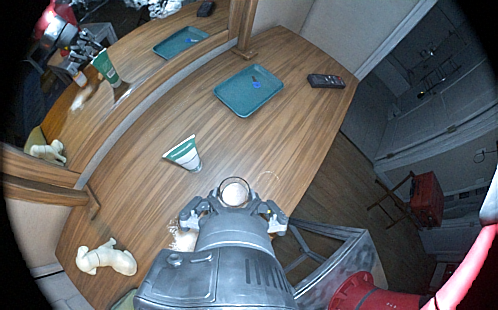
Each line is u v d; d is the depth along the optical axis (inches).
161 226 11.52
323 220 48.44
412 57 68.33
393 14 16.10
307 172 15.55
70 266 6.35
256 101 16.77
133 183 12.03
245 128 15.73
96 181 10.98
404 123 52.89
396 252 49.14
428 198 27.13
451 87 25.43
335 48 34.53
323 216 48.87
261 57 19.50
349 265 13.64
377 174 58.21
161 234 11.29
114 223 10.37
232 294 2.15
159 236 11.19
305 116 17.61
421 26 43.09
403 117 56.73
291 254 43.26
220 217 5.29
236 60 18.50
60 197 5.86
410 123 47.82
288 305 2.18
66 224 8.13
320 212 49.12
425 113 39.52
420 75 62.36
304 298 11.78
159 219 11.67
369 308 7.68
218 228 4.64
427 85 52.99
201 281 2.49
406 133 47.12
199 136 14.62
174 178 13.04
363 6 19.76
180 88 15.82
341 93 20.46
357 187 54.83
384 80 84.96
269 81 18.05
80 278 6.39
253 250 3.66
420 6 9.15
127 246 10.05
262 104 16.00
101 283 7.44
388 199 56.62
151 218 11.52
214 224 4.94
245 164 14.65
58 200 5.66
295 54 21.22
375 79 85.09
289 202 14.31
